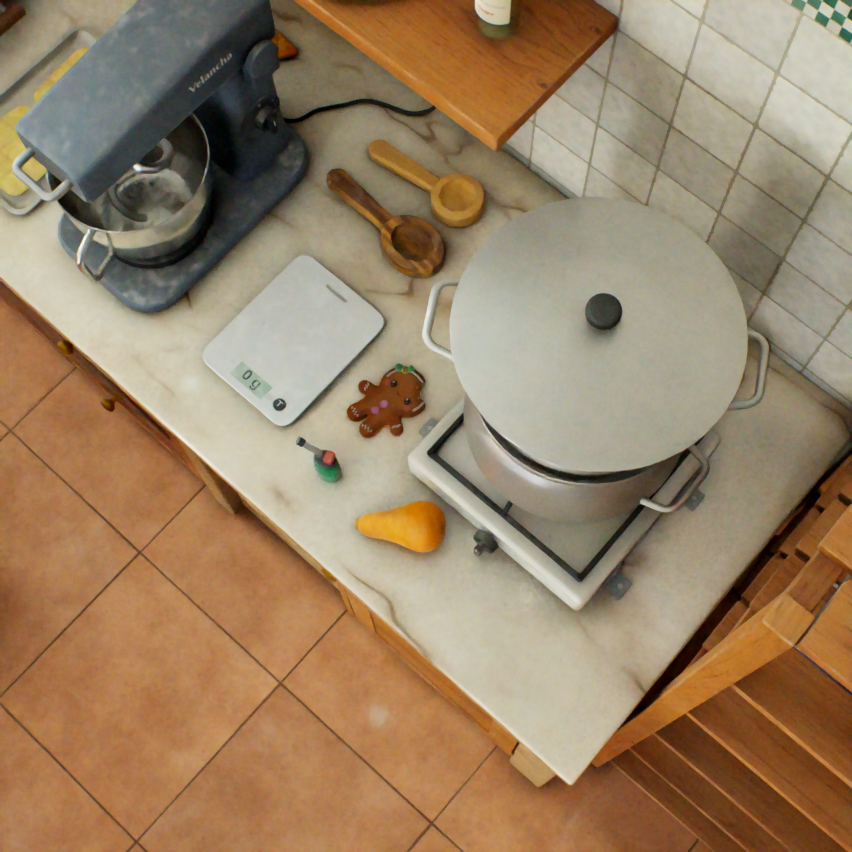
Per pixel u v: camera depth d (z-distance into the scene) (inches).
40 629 99.05
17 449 104.21
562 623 64.13
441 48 55.54
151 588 100.09
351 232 71.91
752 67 52.09
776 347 68.50
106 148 58.93
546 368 48.85
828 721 50.05
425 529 63.24
